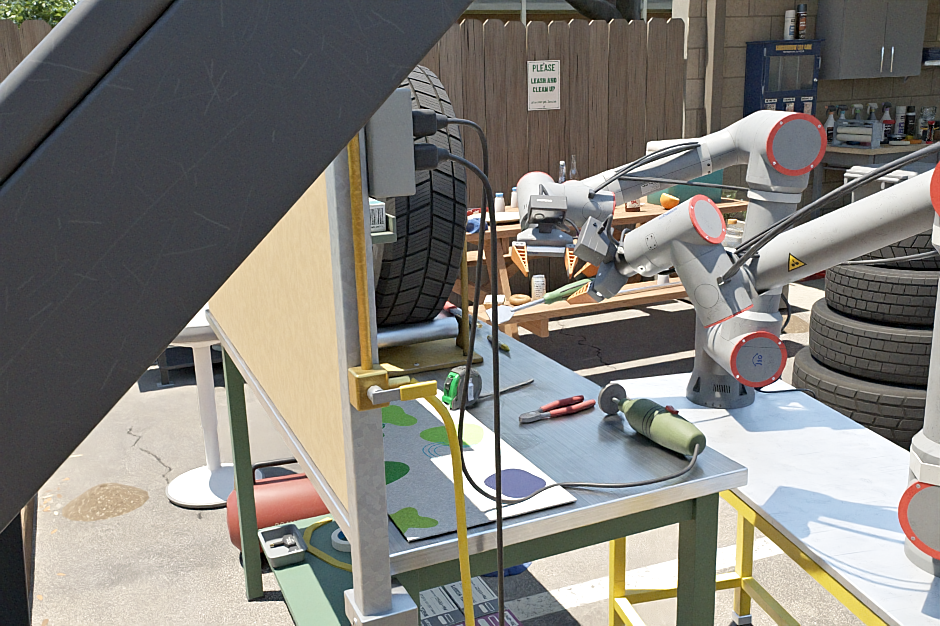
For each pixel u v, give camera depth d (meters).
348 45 0.129
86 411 0.126
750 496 1.577
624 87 6.001
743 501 1.599
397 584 1.215
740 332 1.819
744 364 1.818
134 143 0.121
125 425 4.097
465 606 1.141
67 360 0.123
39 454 0.125
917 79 7.029
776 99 6.309
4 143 0.115
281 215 0.131
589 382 1.837
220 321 2.325
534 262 6.019
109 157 0.120
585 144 5.977
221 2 0.121
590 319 5.591
